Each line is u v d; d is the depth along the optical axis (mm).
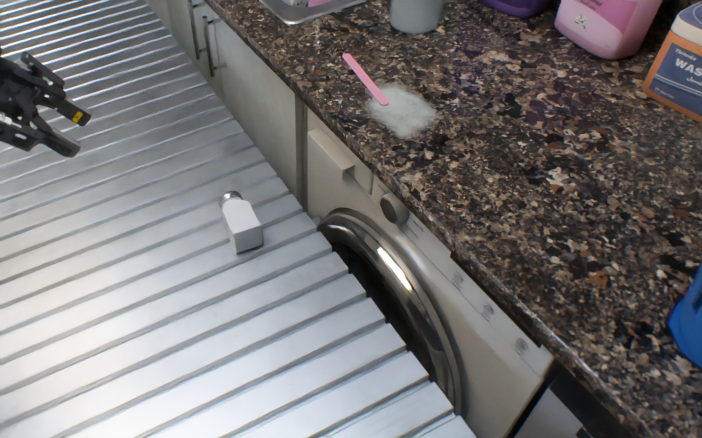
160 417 691
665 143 780
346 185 1073
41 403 718
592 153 779
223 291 814
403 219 892
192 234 896
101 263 871
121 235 914
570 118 834
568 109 849
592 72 907
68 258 896
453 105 880
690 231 673
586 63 925
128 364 745
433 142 825
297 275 822
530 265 660
